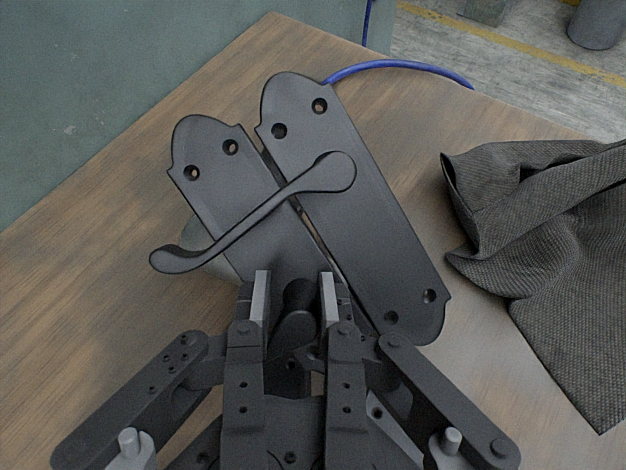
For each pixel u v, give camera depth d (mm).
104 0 332
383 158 379
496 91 1623
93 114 373
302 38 469
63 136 360
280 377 277
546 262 303
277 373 278
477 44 1768
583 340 290
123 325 305
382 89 424
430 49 1759
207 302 313
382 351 152
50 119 343
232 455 105
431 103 412
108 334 302
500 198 332
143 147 392
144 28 374
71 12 316
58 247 339
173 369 136
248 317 170
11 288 322
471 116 402
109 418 120
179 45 417
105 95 374
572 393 273
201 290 318
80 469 107
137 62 385
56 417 274
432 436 130
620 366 281
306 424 124
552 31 1801
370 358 154
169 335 300
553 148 353
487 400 274
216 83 434
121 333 302
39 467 260
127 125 411
